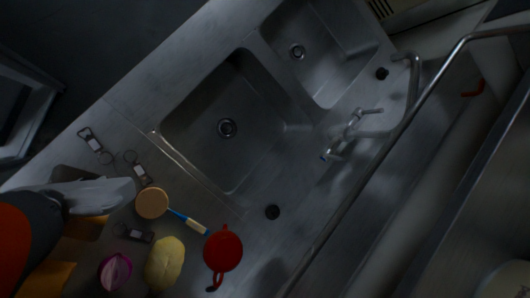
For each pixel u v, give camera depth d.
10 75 1.173
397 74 1.013
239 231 0.792
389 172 0.704
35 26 1.321
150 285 0.673
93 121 0.643
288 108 0.918
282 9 1.012
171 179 0.715
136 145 0.680
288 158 0.859
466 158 0.597
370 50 1.010
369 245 0.593
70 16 1.374
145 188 0.685
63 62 1.368
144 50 1.509
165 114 0.704
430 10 1.258
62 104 1.372
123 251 0.676
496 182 0.258
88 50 1.408
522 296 0.228
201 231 0.739
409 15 1.387
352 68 1.022
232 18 0.765
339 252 0.634
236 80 0.952
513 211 0.271
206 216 0.753
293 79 0.845
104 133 0.653
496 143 0.261
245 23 0.780
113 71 1.454
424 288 0.224
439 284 0.231
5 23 1.277
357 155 0.845
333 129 0.877
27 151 1.227
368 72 0.959
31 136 1.216
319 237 0.291
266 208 0.822
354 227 0.656
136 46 1.493
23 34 1.304
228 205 0.777
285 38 1.020
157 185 0.702
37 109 1.212
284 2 1.014
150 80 0.688
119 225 0.671
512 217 0.270
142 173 0.683
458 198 0.248
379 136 0.724
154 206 0.680
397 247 0.561
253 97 0.978
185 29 0.717
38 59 1.329
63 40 1.365
